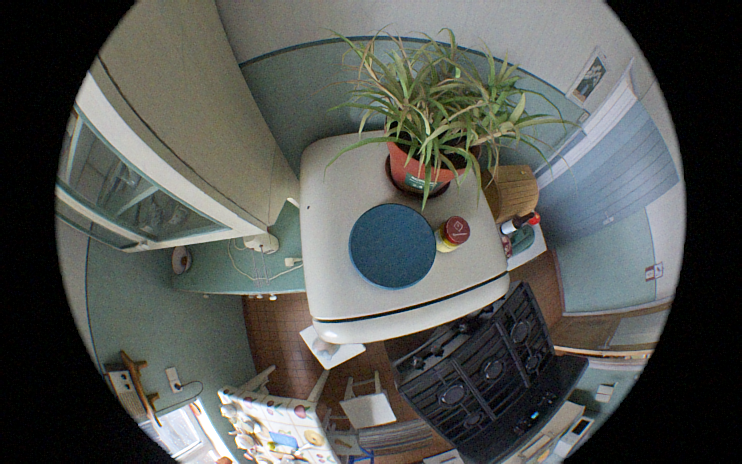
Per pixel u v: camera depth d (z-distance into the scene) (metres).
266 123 0.435
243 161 0.298
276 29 0.203
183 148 0.136
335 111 0.465
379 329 0.296
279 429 0.391
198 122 0.158
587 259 0.975
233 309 1.131
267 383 1.012
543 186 1.564
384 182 0.413
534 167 1.010
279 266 0.675
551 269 1.473
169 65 0.067
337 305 0.312
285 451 0.289
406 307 0.348
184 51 0.080
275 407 0.474
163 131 0.096
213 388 0.473
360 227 0.299
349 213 0.382
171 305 0.517
